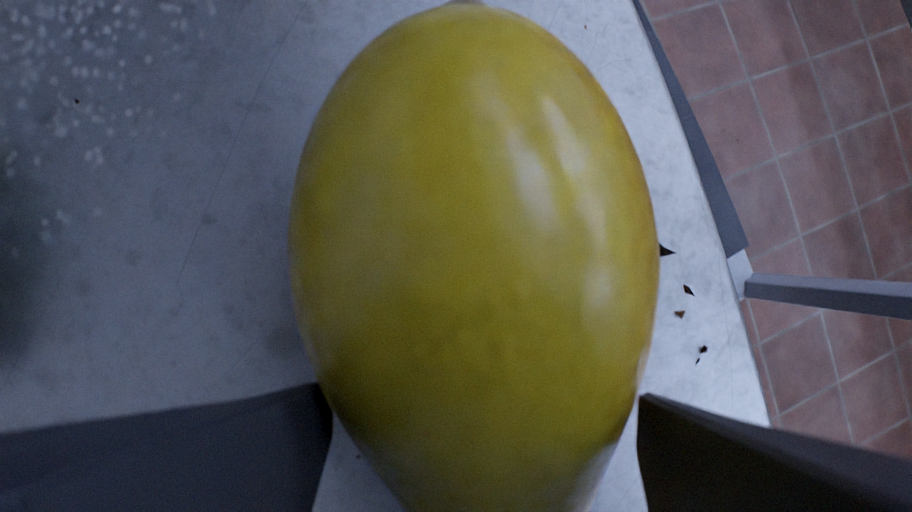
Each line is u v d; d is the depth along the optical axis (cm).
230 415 6.4
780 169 111.7
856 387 116.3
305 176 7.7
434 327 6.6
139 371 12.6
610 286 7.0
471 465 7.4
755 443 5.7
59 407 12.4
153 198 12.5
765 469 5.3
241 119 12.7
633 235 7.2
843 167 113.9
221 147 12.7
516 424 7.0
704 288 14.2
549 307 6.6
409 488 8.3
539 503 8.1
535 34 7.5
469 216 6.4
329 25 12.9
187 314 12.7
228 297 12.8
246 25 12.6
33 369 12.3
